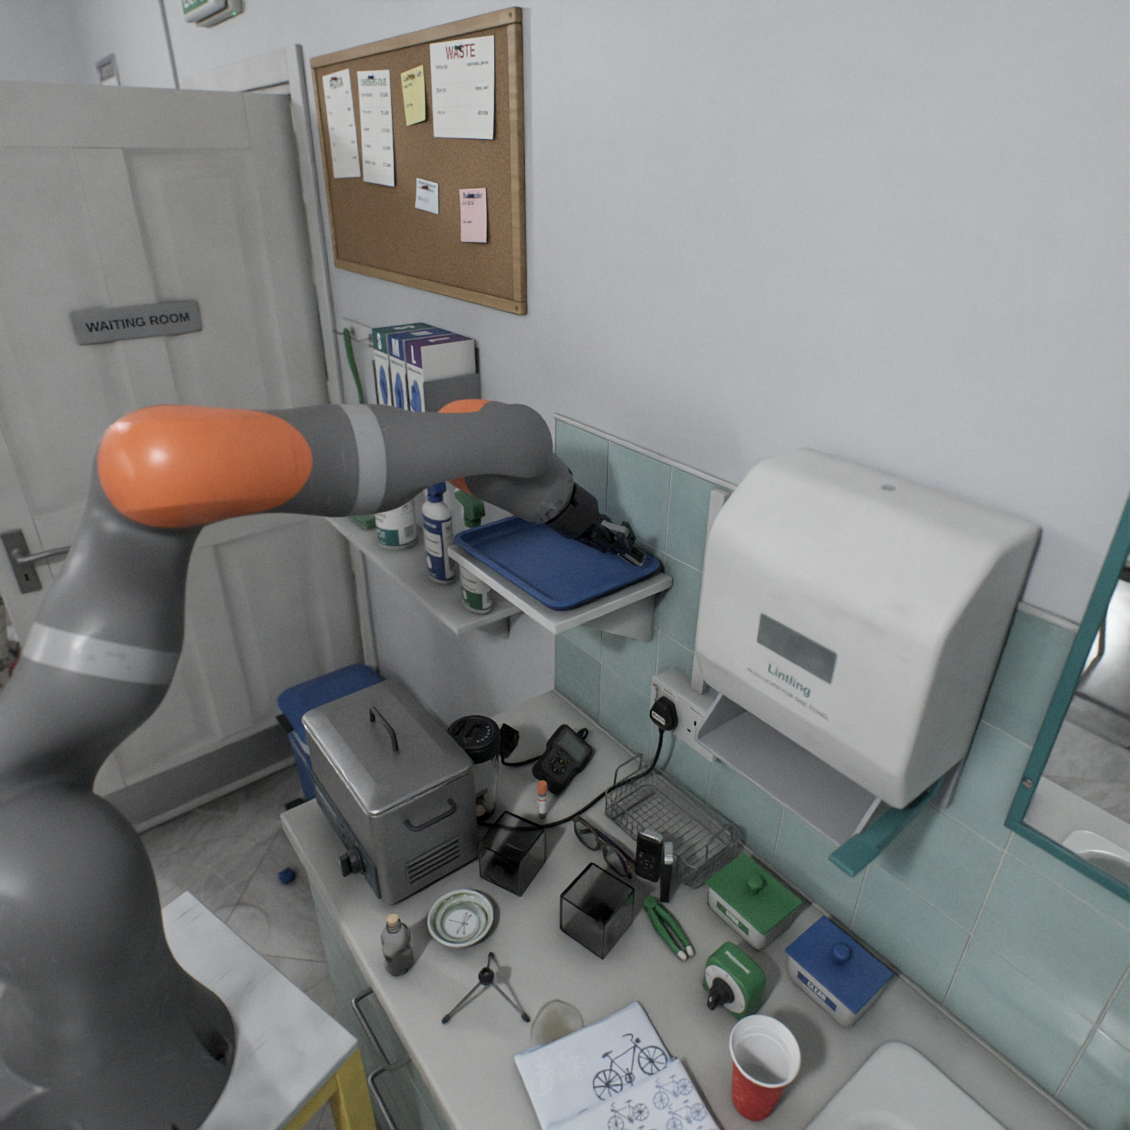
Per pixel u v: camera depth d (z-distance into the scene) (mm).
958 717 787
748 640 867
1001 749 840
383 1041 1244
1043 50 640
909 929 1018
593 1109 886
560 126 1146
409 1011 1005
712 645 919
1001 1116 892
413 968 1059
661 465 1164
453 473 920
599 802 1341
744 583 847
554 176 1189
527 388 1414
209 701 2354
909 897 1003
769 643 839
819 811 898
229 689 2378
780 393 961
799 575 784
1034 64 648
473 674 1975
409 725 1196
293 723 2211
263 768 2563
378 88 1520
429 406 1489
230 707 2403
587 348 1243
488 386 1522
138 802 2315
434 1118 1085
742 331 982
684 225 1009
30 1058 733
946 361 782
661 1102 893
